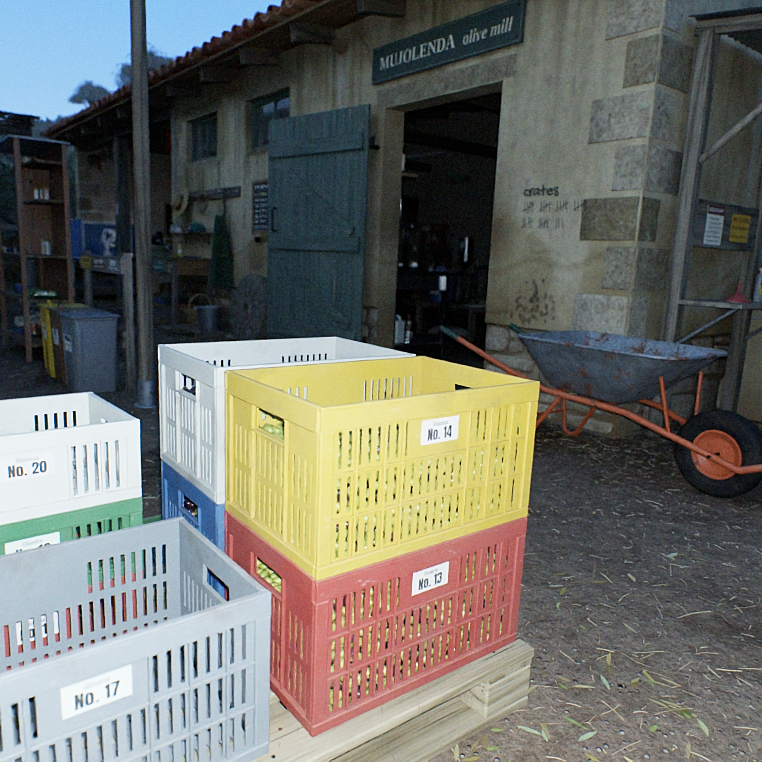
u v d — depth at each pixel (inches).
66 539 48.51
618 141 139.82
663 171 139.62
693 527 98.43
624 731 54.49
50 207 226.36
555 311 156.32
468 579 51.19
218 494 53.40
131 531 48.13
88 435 47.82
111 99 337.47
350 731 45.10
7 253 220.21
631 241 139.33
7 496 45.32
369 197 208.75
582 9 143.92
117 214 410.00
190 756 38.72
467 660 52.38
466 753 51.25
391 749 50.08
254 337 255.17
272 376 52.59
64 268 218.47
